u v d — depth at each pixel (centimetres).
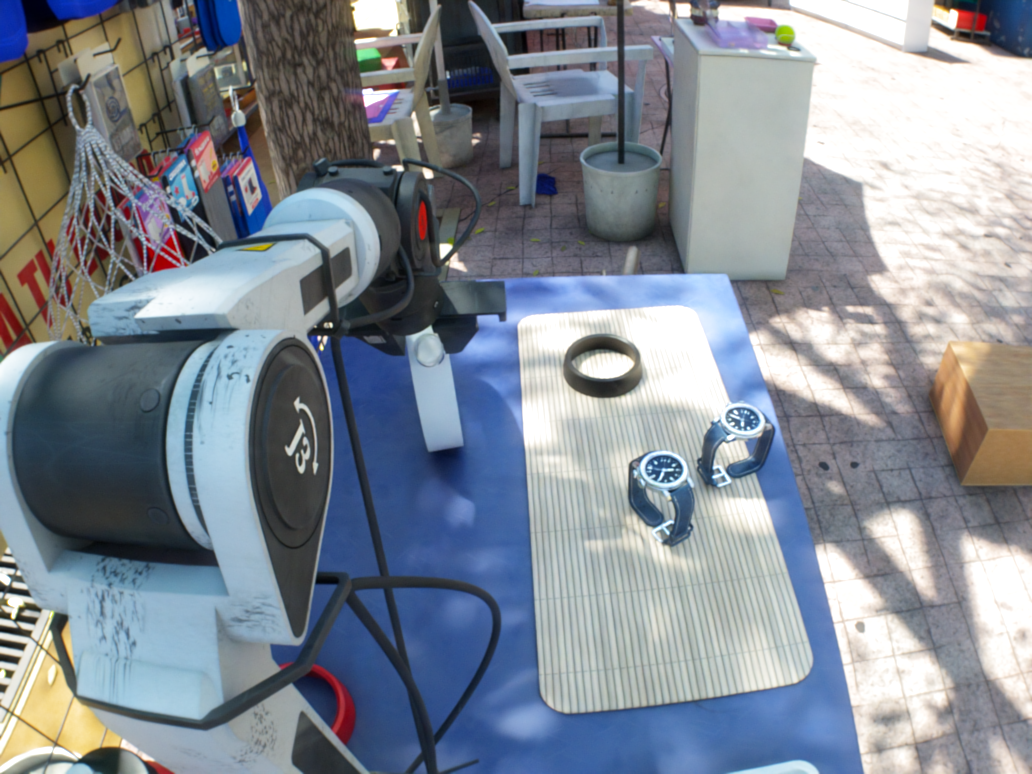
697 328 86.4
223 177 119.0
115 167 67.6
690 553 61.8
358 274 32.0
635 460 61.6
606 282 95.7
